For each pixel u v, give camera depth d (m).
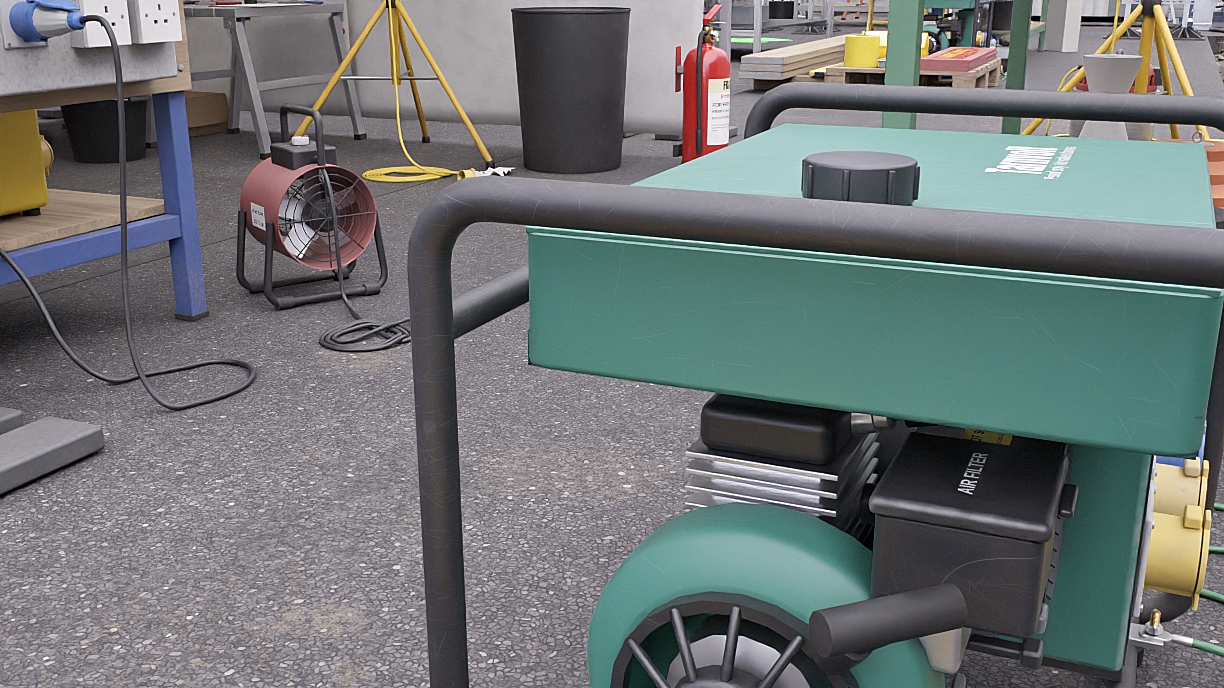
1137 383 0.571
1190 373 0.560
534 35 3.726
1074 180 0.827
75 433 1.600
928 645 0.701
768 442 0.758
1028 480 0.680
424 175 3.784
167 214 2.195
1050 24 9.332
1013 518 0.634
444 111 4.561
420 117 4.449
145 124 4.170
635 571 0.746
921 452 0.720
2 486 1.492
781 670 0.682
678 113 4.182
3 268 1.865
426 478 0.699
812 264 0.621
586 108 3.777
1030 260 0.529
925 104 1.106
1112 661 0.865
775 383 0.647
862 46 6.028
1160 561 0.856
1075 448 0.835
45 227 1.999
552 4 4.263
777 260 0.628
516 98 4.420
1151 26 3.264
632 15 4.153
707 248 0.644
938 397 0.612
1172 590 0.877
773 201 0.575
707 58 3.685
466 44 4.446
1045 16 9.170
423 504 0.707
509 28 4.357
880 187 0.708
